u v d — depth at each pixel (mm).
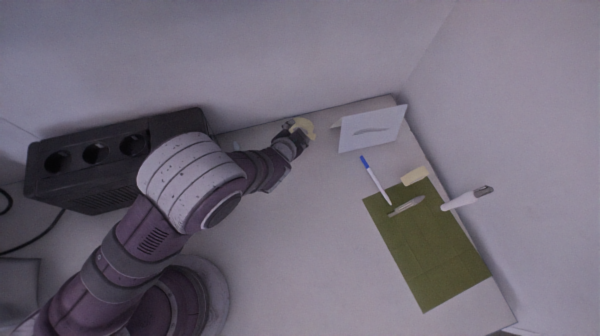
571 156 345
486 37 414
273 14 365
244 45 398
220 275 450
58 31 302
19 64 322
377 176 565
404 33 481
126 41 336
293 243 500
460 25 453
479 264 499
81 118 431
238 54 410
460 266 496
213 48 386
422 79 579
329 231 512
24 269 439
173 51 370
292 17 378
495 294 480
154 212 156
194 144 164
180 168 152
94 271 166
